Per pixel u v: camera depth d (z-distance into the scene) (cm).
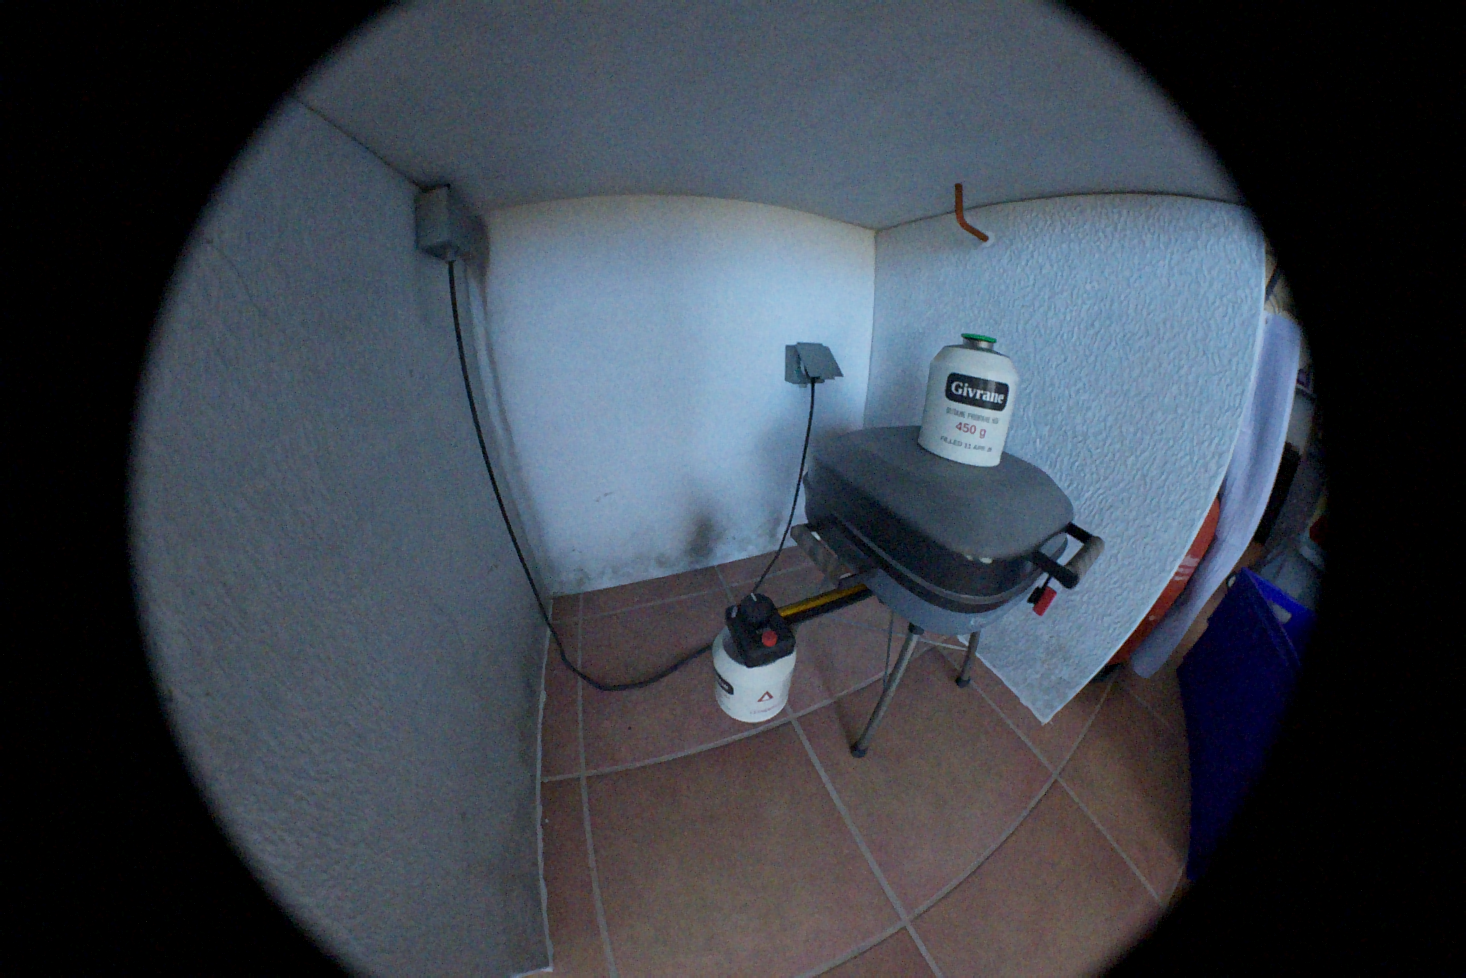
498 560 47.0
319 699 9.4
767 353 63.4
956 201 29.8
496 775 26.4
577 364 52.6
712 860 27.6
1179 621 23.4
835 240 55.1
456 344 37.1
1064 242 22.8
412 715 18.0
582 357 52.3
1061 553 25.7
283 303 7.7
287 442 10.3
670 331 55.4
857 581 29.7
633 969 13.9
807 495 42.1
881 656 56.3
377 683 15.4
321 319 11.9
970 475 27.2
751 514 81.0
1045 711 35.6
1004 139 15.4
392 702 16.3
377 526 20.1
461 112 11.9
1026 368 36.1
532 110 15.6
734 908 21.8
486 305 41.6
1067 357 29.2
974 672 48.8
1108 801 18.2
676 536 76.6
